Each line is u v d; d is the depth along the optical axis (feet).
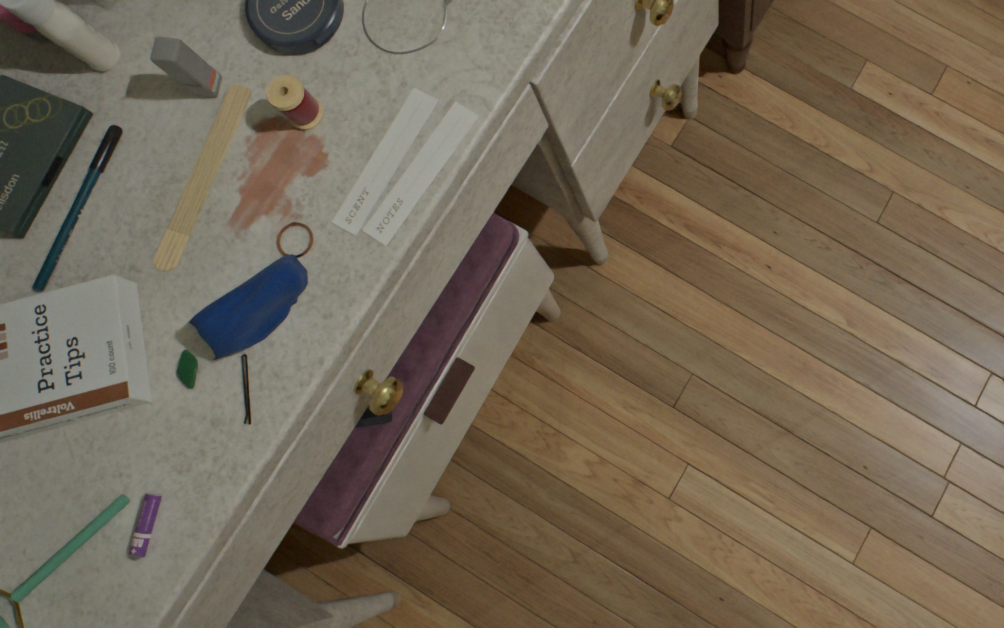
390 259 2.346
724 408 4.719
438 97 2.441
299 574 4.531
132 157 2.400
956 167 5.007
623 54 3.117
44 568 2.142
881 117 5.066
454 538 4.572
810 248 4.904
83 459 2.234
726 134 5.038
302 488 2.508
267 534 2.452
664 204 4.951
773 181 4.982
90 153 2.401
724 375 4.756
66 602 2.163
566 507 4.609
